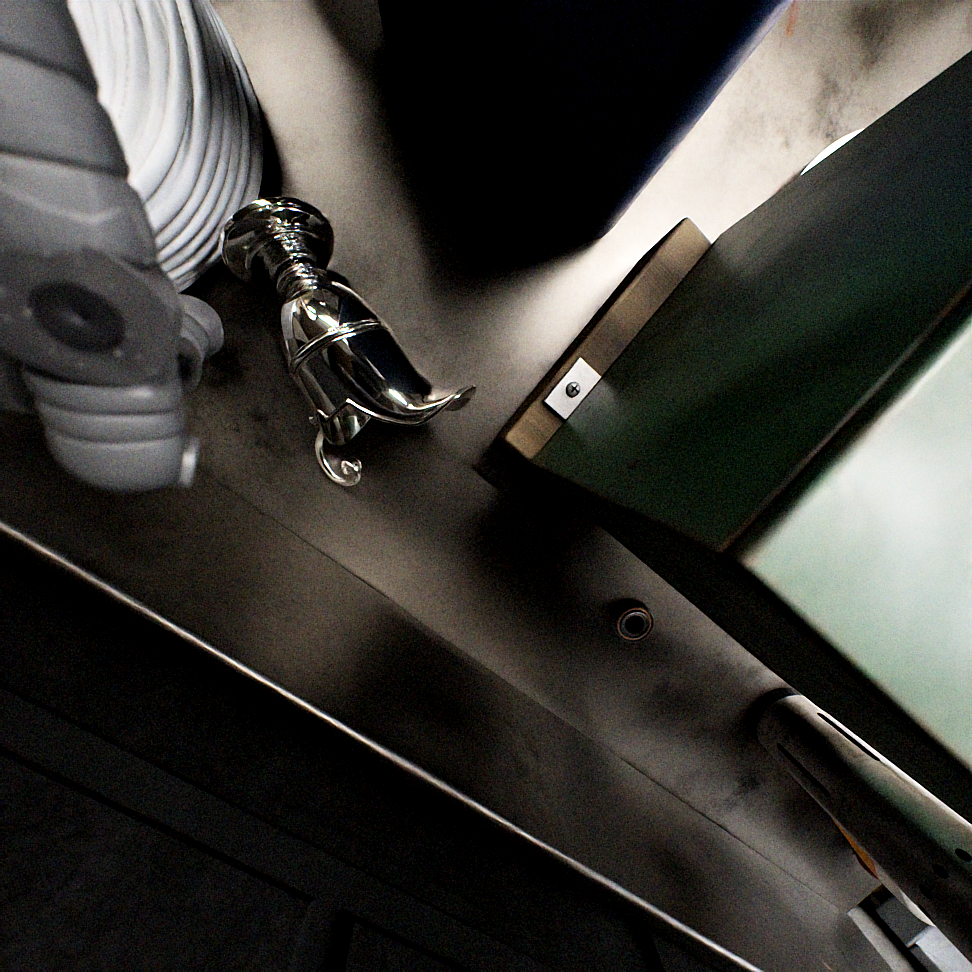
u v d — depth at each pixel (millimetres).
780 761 247
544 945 140
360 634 182
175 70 127
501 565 232
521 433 177
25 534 113
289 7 169
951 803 131
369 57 175
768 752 279
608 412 129
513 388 211
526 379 210
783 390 61
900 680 51
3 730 94
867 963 268
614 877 164
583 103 124
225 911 91
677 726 268
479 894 138
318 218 154
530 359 208
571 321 206
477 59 138
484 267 197
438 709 176
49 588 124
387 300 197
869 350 51
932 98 84
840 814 206
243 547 176
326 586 196
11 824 81
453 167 187
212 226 158
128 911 82
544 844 153
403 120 181
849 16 186
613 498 85
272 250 151
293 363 148
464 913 131
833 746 222
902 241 61
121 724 108
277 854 111
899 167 76
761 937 203
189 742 115
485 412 212
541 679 251
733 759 278
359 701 148
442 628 238
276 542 198
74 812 88
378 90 178
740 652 259
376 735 140
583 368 170
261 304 192
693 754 274
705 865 226
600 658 251
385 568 227
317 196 185
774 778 285
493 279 198
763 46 186
